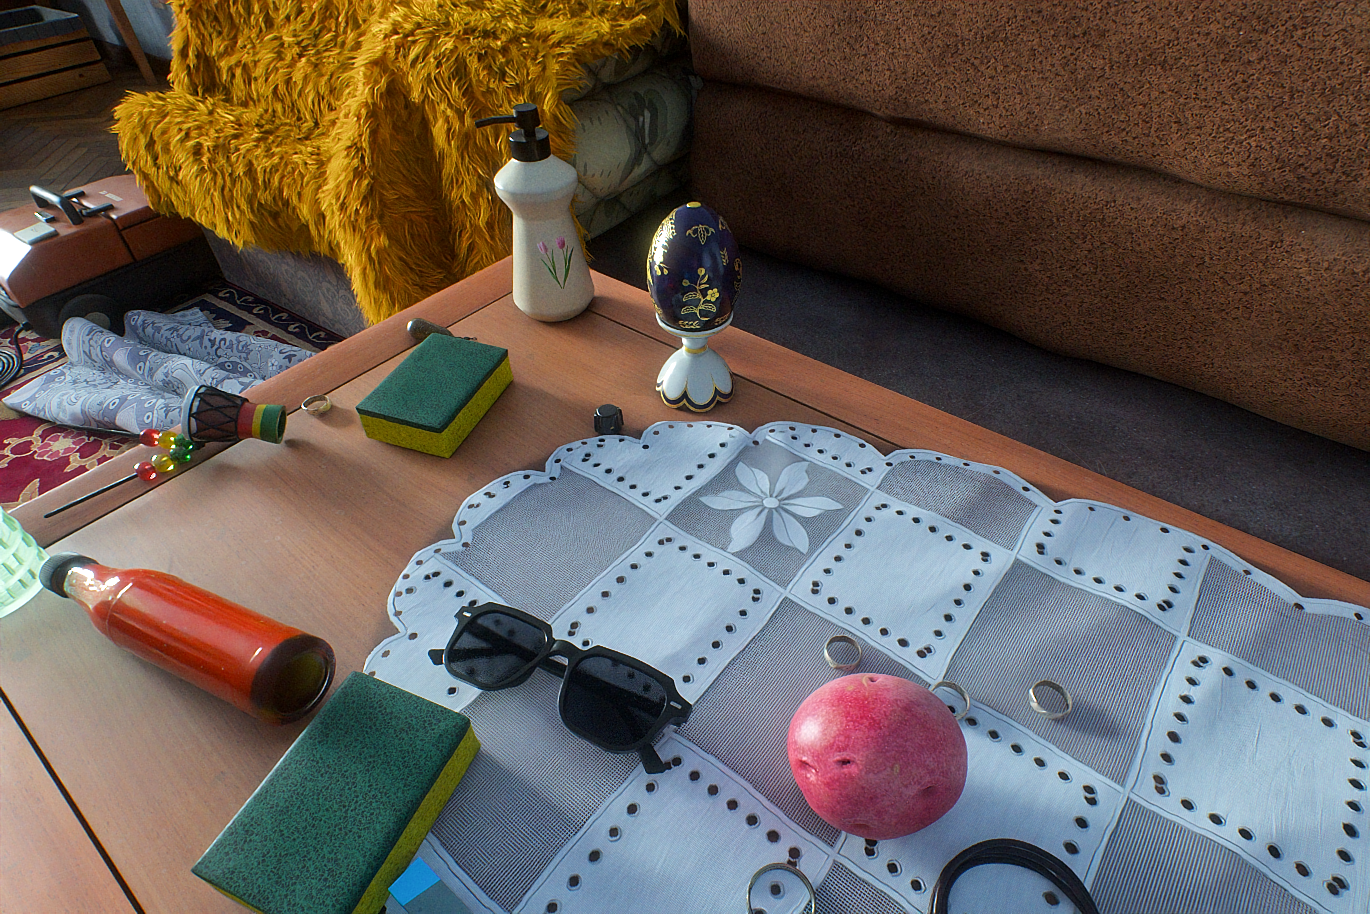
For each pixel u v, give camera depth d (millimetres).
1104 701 390
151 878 338
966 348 853
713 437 547
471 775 370
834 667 405
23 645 431
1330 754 365
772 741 377
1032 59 660
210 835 351
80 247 1480
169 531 495
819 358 847
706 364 567
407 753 343
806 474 518
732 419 568
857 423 561
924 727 316
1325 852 332
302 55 1246
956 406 780
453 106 861
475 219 937
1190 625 421
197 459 546
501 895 329
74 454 1318
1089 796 352
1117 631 418
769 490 511
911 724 315
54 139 2513
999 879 328
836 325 891
